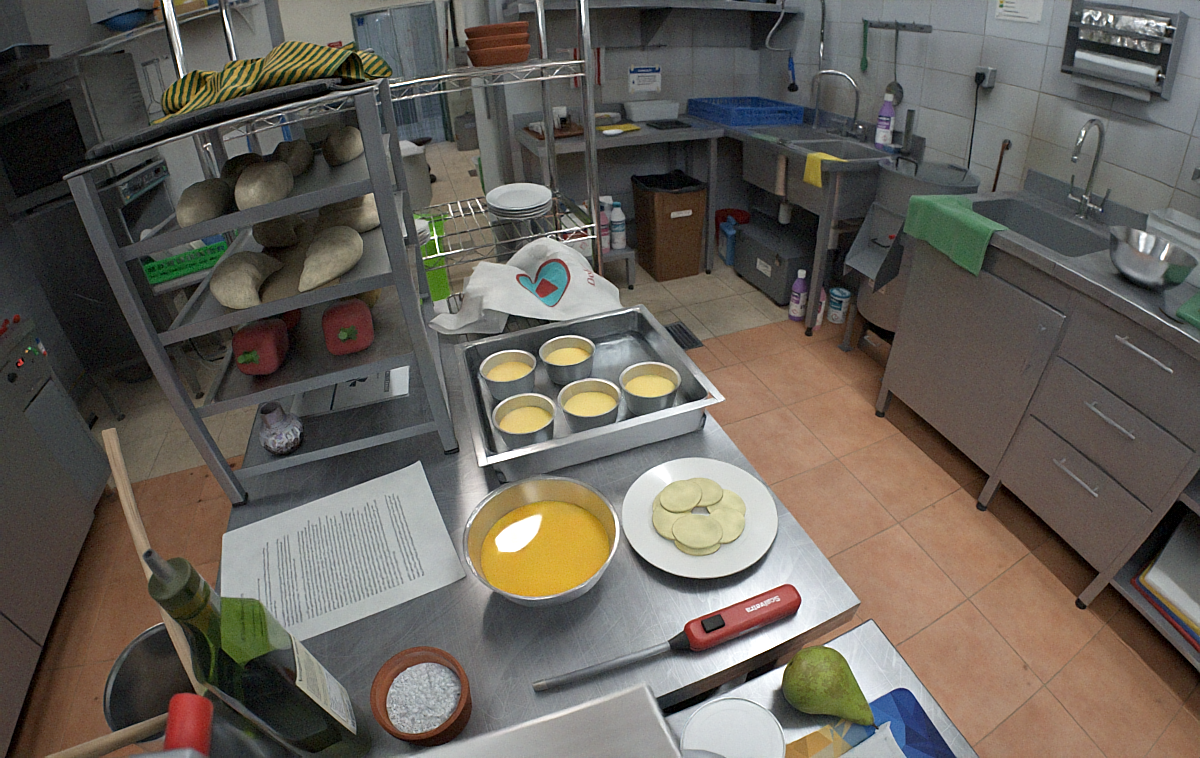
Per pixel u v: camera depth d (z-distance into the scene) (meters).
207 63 2.022
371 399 0.816
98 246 0.406
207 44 1.974
